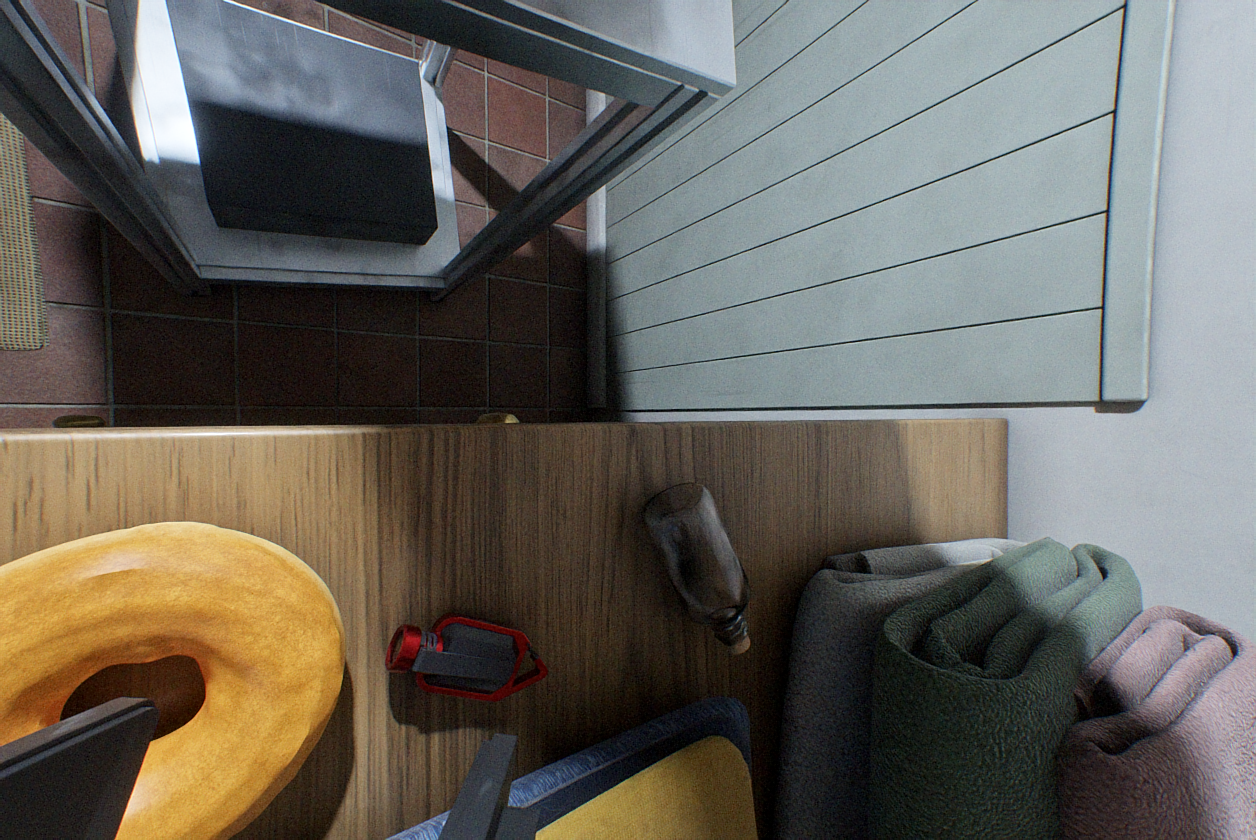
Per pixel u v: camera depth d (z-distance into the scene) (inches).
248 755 5.87
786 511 13.37
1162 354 18.09
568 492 9.73
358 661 7.74
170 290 33.52
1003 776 9.48
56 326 30.93
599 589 10.15
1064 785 9.64
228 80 27.37
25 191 30.28
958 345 22.99
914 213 24.56
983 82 22.26
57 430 6.10
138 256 32.74
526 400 47.53
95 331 31.75
